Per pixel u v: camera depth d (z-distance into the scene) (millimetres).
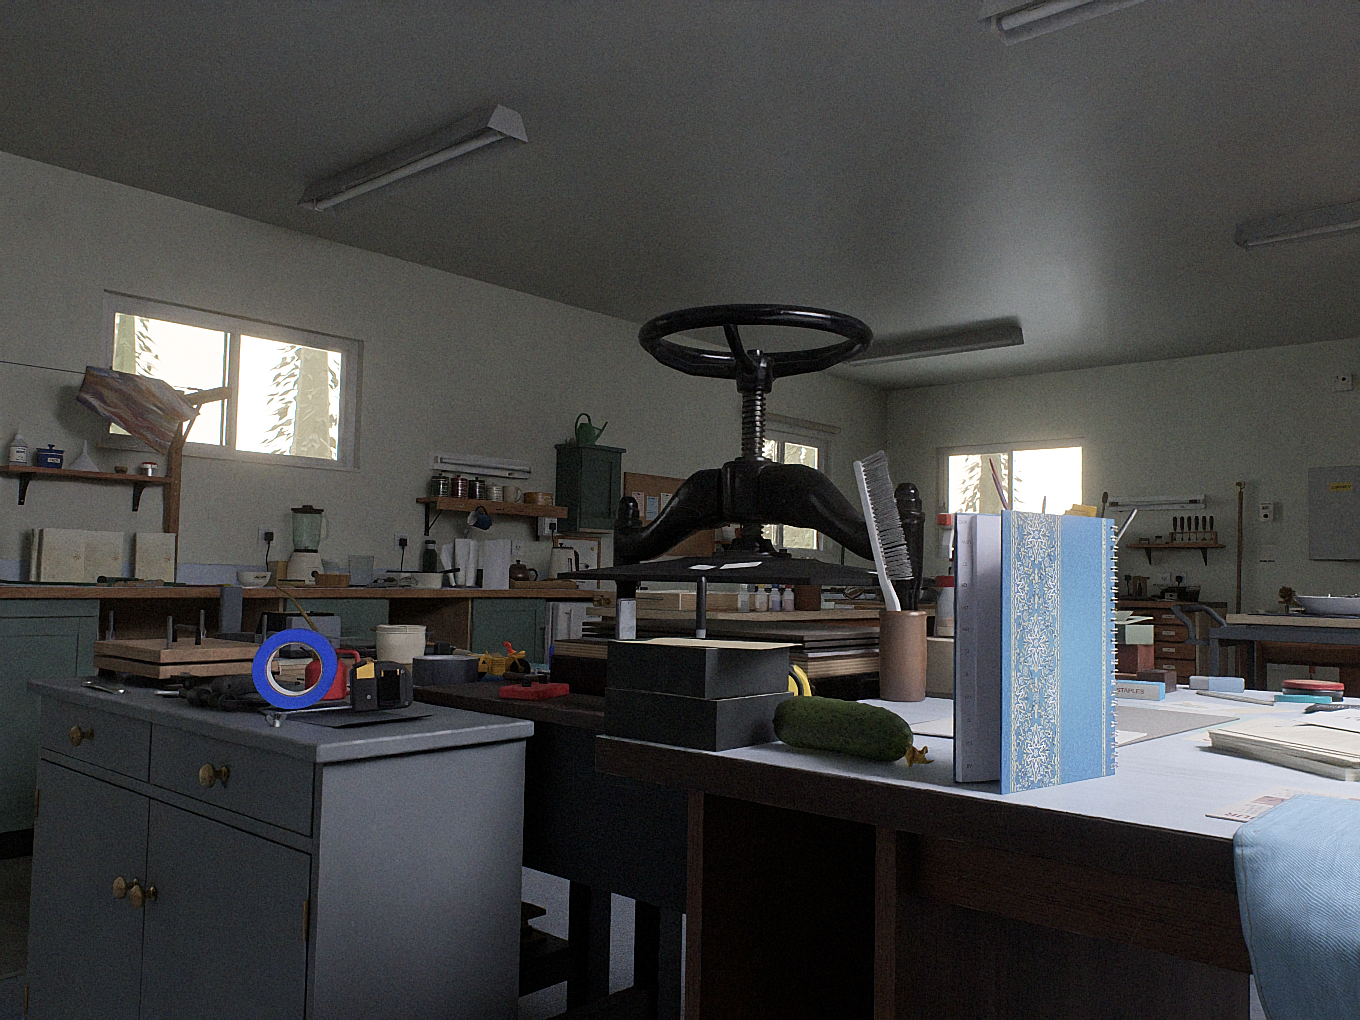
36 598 3594
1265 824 686
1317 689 1493
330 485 5146
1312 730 1032
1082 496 7894
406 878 1443
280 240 4985
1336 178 4146
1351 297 5827
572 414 6325
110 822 1772
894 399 8930
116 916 1736
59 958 1883
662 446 6900
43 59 3380
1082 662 862
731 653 988
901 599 1595
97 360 4380
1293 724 1205
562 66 3358
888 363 7842
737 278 5695
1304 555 6876
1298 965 592
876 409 8849
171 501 4515
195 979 1545
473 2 2991
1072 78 3370
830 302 6150
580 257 5375
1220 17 2992
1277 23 3018
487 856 1544
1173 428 7450
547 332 6195
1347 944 573
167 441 4035
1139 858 707
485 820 1543
